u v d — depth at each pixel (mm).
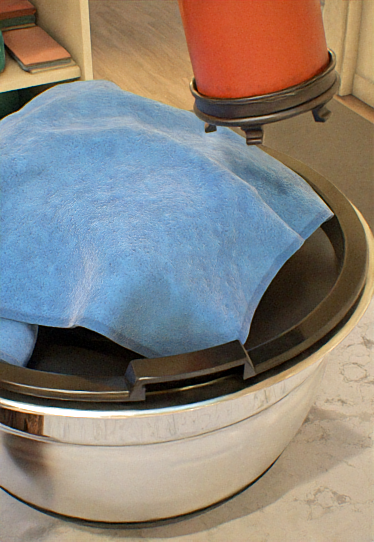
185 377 406
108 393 408
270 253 471
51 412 409
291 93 434
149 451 448
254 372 420
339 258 517
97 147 476
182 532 538
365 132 951
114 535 536
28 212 457
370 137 942
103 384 413
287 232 473
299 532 537
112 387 411
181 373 405
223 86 440
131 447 444
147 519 496
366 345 673
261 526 541
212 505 511
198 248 444
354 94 3015
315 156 910
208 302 438
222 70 436
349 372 649
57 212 455
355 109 2938
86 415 408
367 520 544
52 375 418
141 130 485
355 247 500
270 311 494
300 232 497
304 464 580
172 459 454
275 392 457
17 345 445
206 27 428
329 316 451
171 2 3760
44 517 547
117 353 470
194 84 470
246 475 495
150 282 426
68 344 476
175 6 3721
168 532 538
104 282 425
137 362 412
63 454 451
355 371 650
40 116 490
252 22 420
